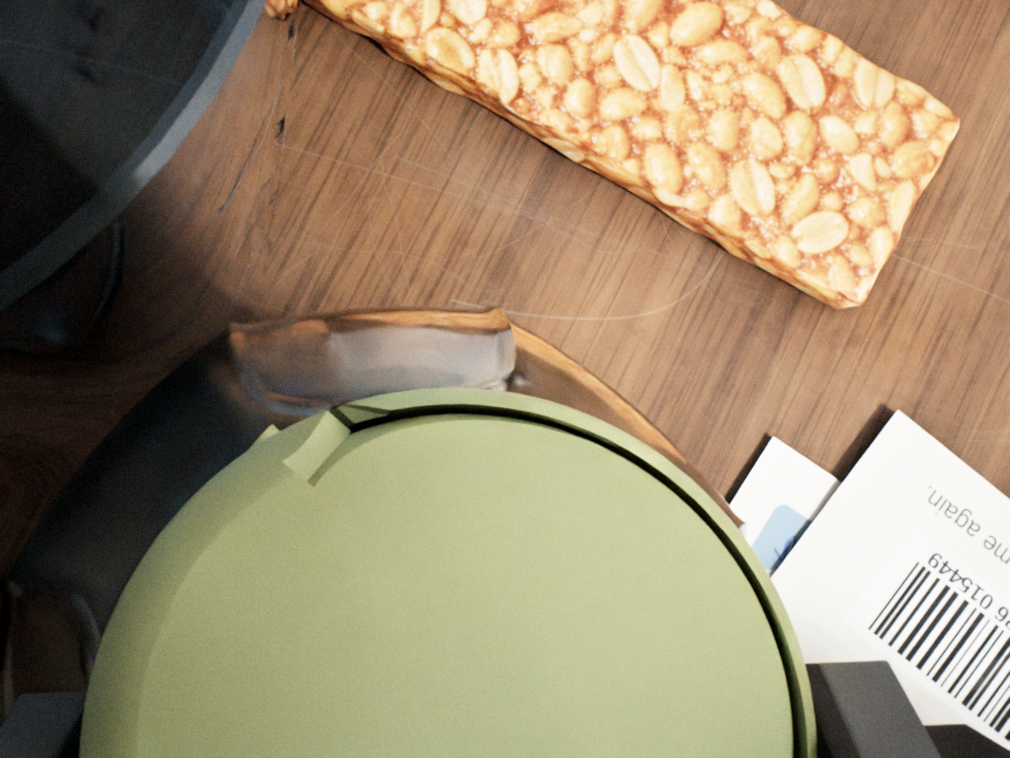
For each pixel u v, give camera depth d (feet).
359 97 1.191
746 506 1.187
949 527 1.195
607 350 1.193
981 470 1.213
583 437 0.421
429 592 0.385
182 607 0.383
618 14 1.166
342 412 0.412
